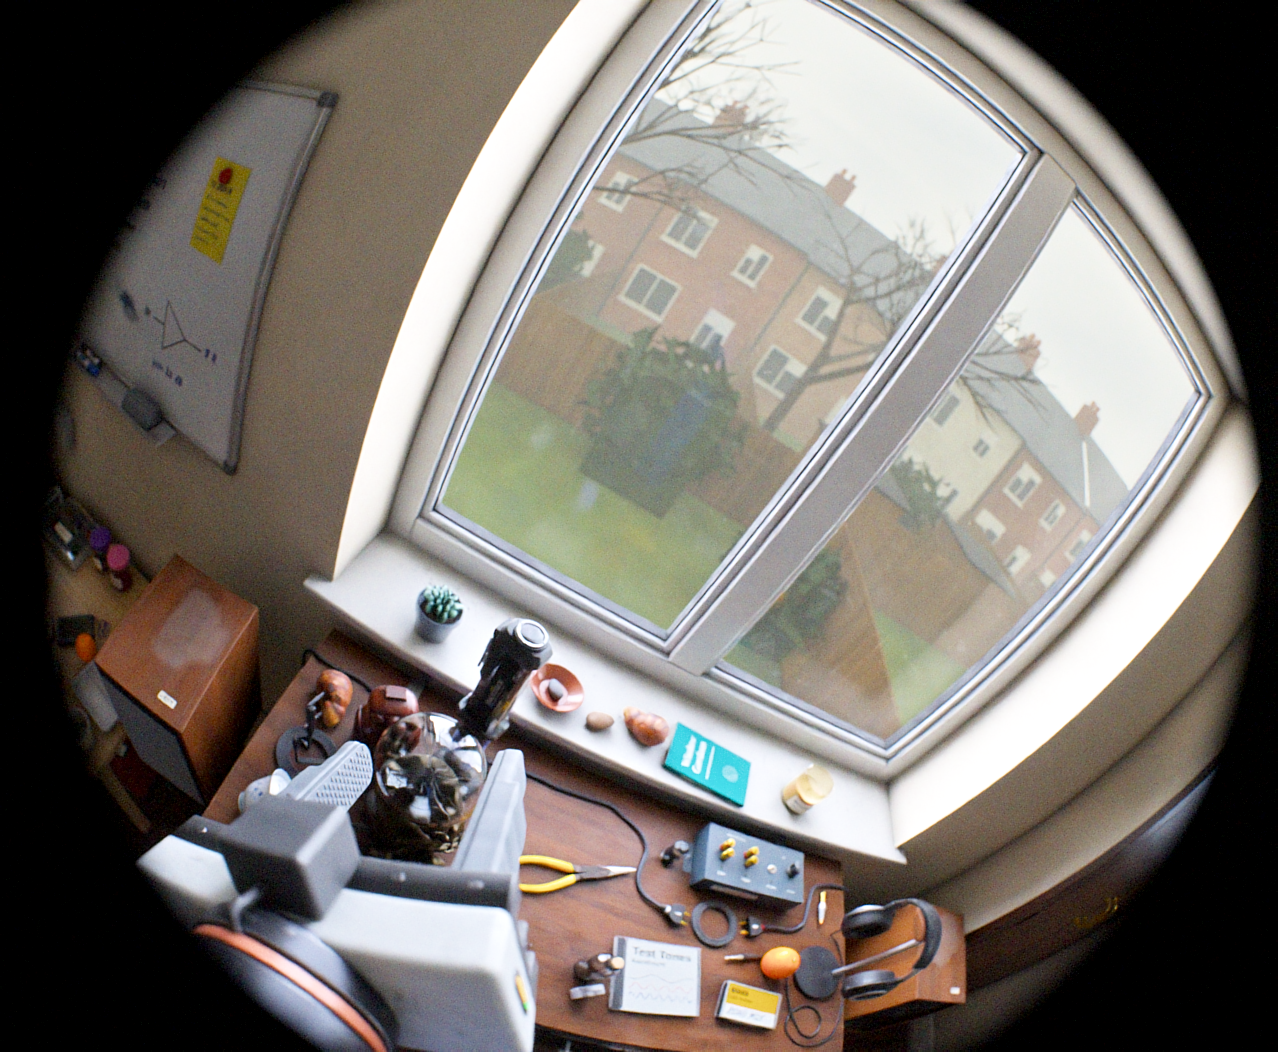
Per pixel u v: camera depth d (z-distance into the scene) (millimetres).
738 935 730
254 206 482
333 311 567
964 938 830
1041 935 904
